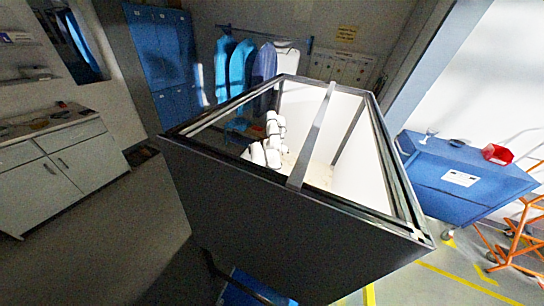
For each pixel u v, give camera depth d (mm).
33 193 1415
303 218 408
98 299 1229
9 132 1254
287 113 1545
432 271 1658
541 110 1468
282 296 1365
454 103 1669
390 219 342
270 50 1796
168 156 514
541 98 1431
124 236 1585
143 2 1841
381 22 1559
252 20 1970
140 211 1797
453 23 857
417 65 997
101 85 1925
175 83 2319
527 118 1528
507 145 1686
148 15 1751
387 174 498
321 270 518
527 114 1514
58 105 1664
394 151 562
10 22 1287
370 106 929
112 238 1559
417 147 1590
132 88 2140
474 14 816
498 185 1454
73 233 1554
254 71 1753
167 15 1928
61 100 1672
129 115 2312
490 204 1564
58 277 1300
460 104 1656
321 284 573
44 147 1388
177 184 603
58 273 1318
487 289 1586
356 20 1618
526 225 1649
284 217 439
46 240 1485
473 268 1728
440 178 1611
